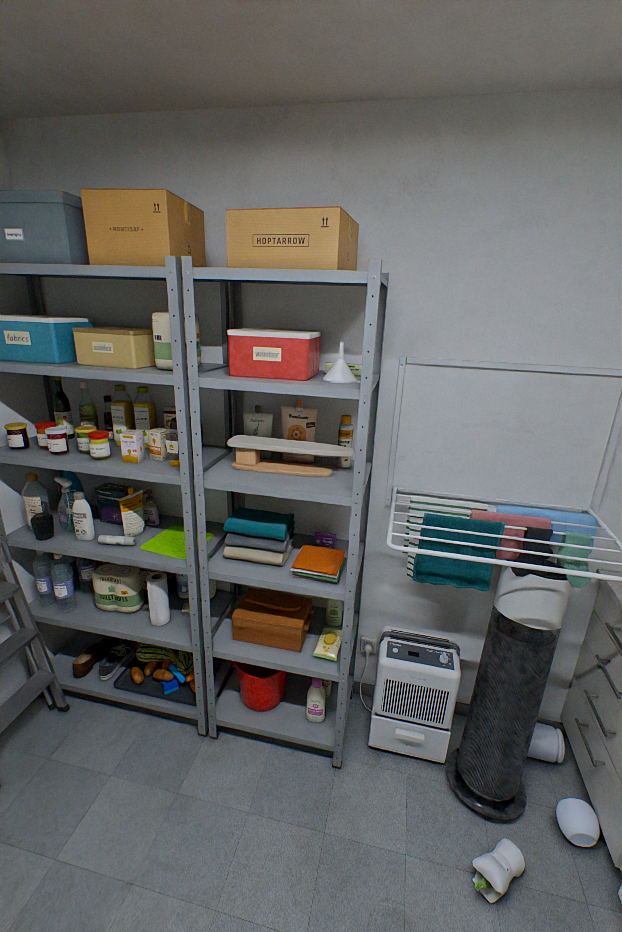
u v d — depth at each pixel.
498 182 1.420
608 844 1.516
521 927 1.389
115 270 1.361
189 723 2.025
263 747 1.928
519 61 1.177
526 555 1.501
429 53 1.158
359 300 1.626
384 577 1.983
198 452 1.503
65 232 1.418
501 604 1.621
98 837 1.578
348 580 1.540
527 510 1.612
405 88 1.341
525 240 1.455
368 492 1.844
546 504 1.689
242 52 1.188
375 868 1.522
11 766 1.807
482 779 1.680
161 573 1.903
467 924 1.391
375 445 1.793
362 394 1.318
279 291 1.677
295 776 1.813
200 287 1.737
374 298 1.225
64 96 1.483
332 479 1.588
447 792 1.776
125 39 1.151
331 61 1.213
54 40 1.169
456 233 1.491
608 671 1.638
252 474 1.605
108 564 2.012
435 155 1.433
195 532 1.641
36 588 2.115
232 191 1.599
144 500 2.129
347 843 1.591
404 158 1.454
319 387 1.343
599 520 1.563
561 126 1.341
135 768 1.819
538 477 1.695
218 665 2.176
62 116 1.640
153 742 1.930
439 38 1.094
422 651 1.802
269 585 1.624
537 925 1.395
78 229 1.466
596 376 1.540
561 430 1.622
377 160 1.472
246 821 1.646
